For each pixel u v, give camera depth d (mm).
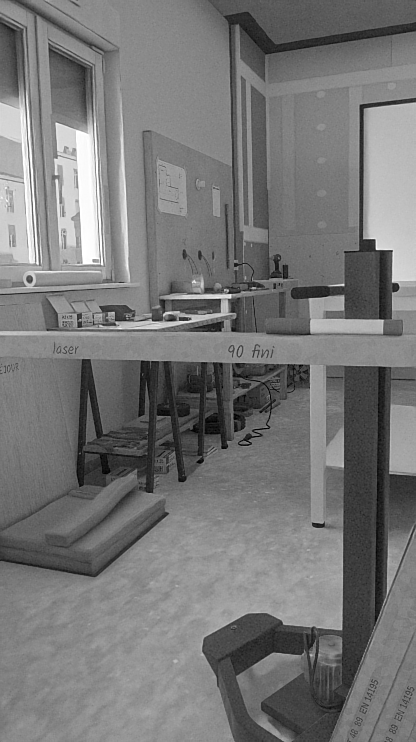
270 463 3201
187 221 4013
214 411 3646
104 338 715
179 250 3910
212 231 4426
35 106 2770
